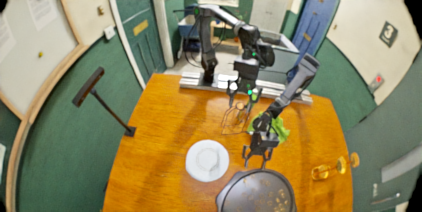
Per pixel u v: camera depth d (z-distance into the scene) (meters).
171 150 0.566
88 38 0.524
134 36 1.145
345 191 0.349
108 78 0.829
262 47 0.336
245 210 0.408
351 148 0.582
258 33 0.354
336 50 0.813
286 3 1.597
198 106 0.712
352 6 0.368
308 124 0.648
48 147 0.309
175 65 2.293
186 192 0.458
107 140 0.880
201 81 0.761
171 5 1.571
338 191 0.367
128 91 1.138
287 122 0.658
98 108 0.762
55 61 0.323
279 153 0.555
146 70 1.599
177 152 0.561
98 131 0.772
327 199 0.362
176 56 2.254
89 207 0.523
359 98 0.554
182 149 0.571
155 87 0.793
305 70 0.393
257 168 0.503
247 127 0.642
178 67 2.257
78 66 0.512
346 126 0.697
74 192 0.431
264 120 0.425
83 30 0.457
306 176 0.468
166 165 0.523
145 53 1.477
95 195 0.635
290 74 2.027
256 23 2.158
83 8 0.375
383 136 0.249
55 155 0.352
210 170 0.447
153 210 0.398
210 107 0.710
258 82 0.786
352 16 0.430
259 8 1.871
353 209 0.287
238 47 2.713
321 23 1.015
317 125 0.642
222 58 2.450
